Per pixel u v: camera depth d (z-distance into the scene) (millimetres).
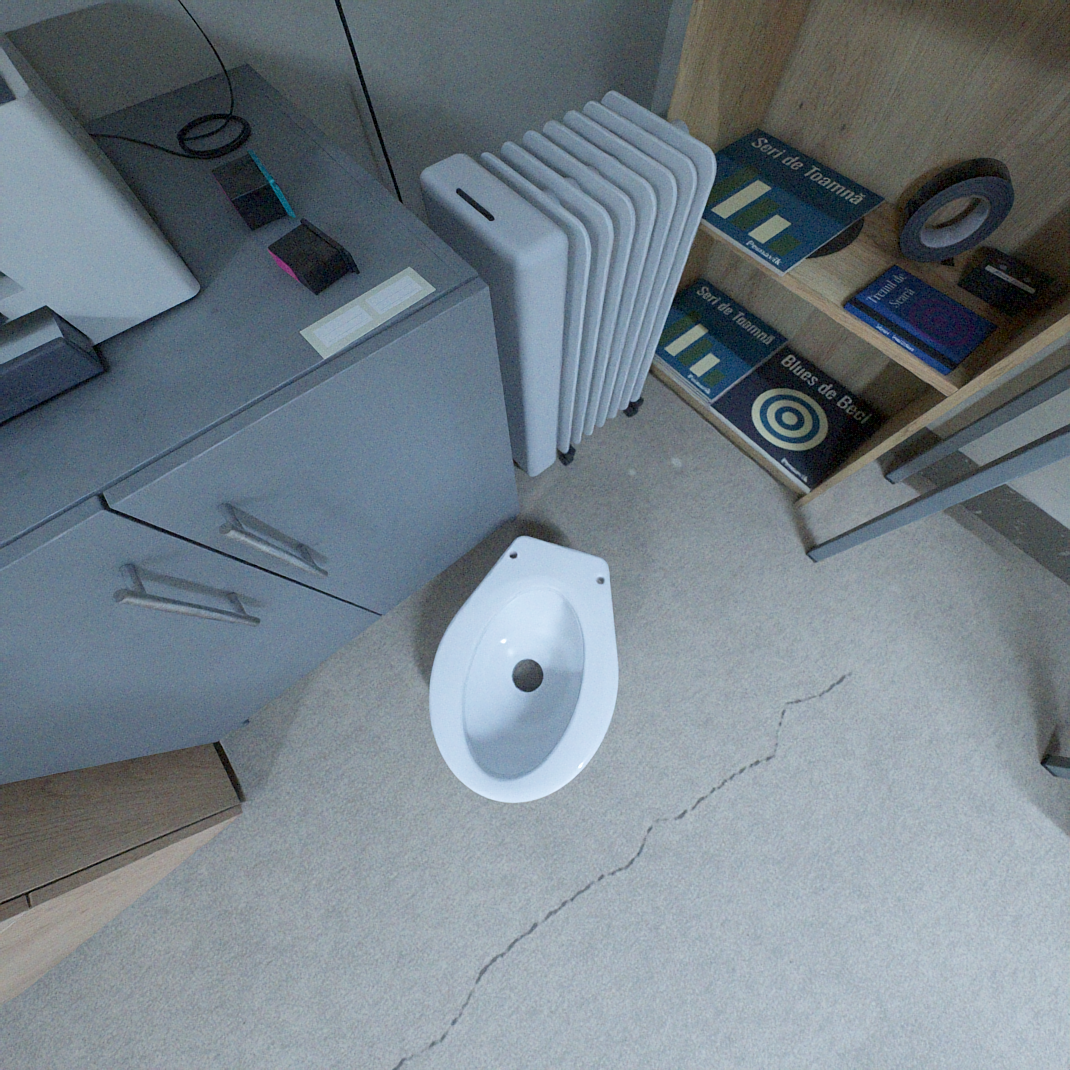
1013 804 787
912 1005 685
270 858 765
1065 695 856
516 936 721
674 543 986
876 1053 664
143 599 343
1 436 331
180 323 374
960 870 750
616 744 830
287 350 361
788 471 953
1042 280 645
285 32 551
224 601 479
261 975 705
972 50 605
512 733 751
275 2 528
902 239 690
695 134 751
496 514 842
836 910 731
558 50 786
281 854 767
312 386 349
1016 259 662
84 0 444
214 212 431
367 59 623
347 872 757
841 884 744
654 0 834
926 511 680
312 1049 671
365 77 636
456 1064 664
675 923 726
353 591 676
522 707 786
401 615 928
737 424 1001
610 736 835
